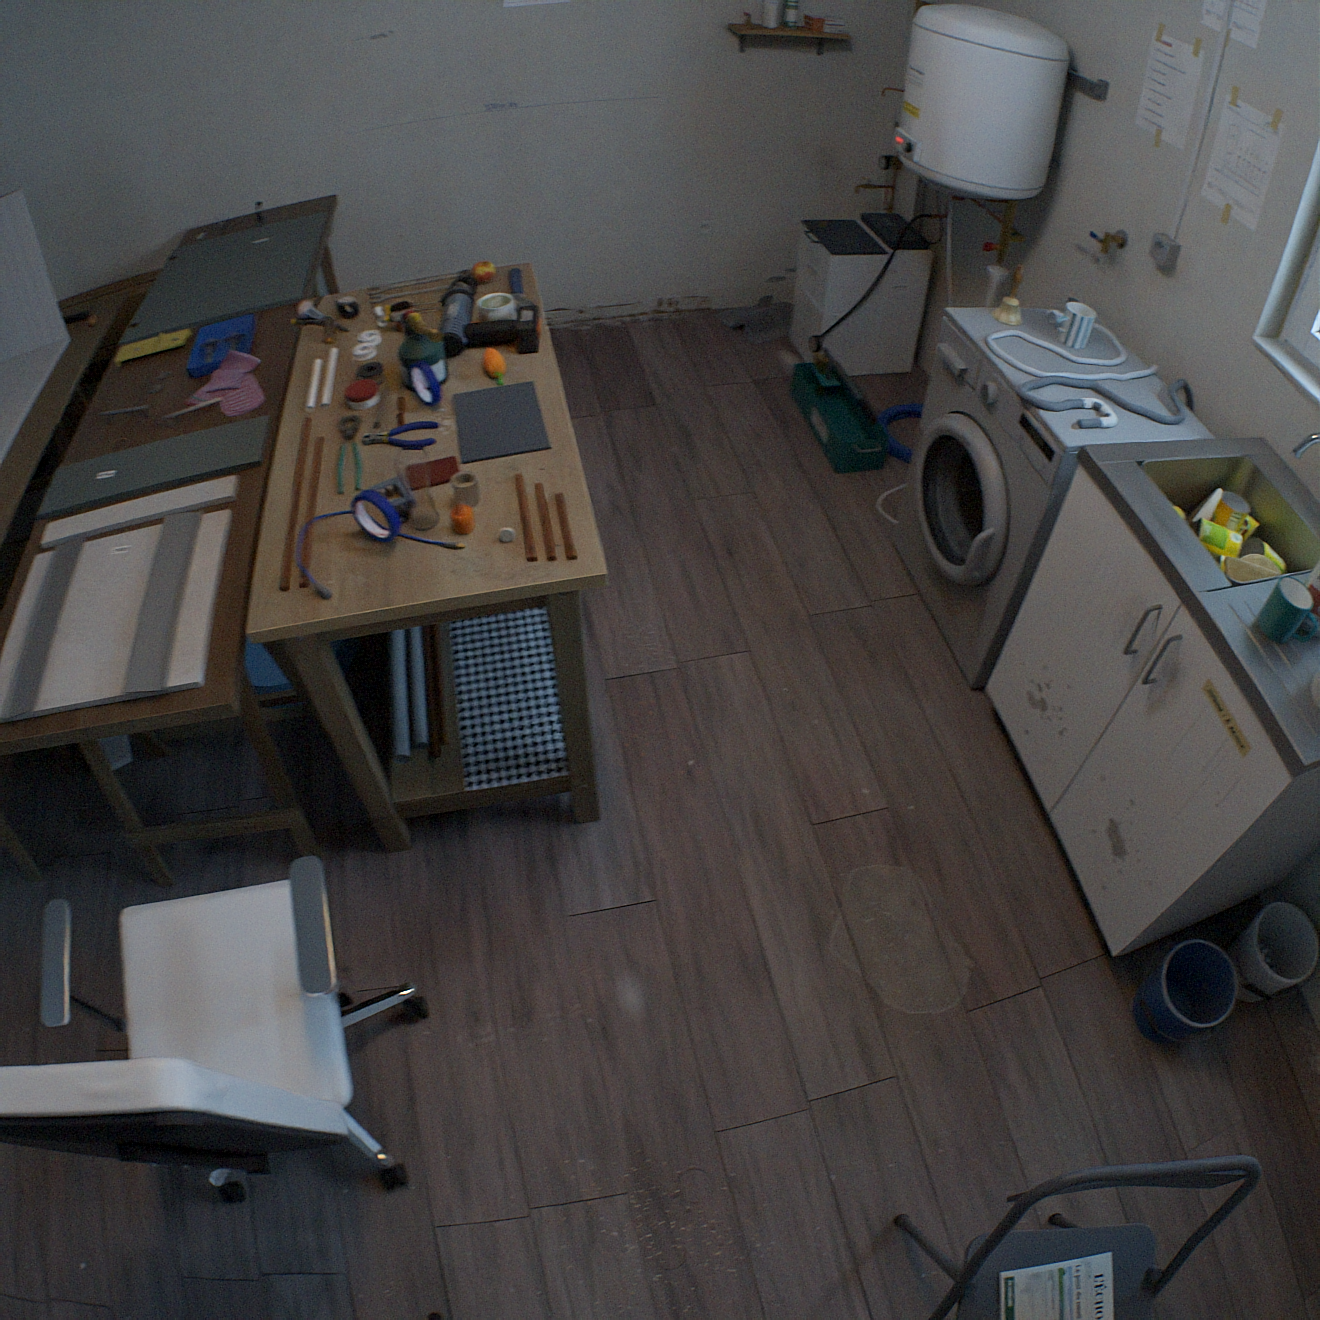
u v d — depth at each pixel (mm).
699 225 3363
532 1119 1624
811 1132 1613
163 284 2368
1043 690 1951
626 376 3318
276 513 1506
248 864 1971
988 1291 1024
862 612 2540
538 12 2528
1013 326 2038
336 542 1454
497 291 2048
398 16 2409
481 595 1385
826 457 3009
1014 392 1860
